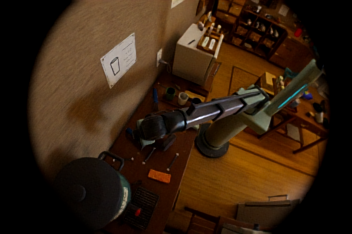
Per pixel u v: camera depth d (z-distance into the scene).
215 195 1.437
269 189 1.552
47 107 0.295
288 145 1.969
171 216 1.262
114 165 0.696
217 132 1.387
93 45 0.368
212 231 0.961
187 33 0.990
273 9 2.637
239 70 2.792
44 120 0.297
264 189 1.545
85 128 0.480
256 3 2.701
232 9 2.703
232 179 1.563
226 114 0.633
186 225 1.236
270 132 1.726
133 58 0.622
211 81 1.186
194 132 0.886
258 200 1.463
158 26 0.731
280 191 1.553
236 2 2.539
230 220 0.605
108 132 0.668
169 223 1.224
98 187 0.321
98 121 0.548
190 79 1.103
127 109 0.787
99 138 0.603
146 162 0.735
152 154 0.764
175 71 1.094
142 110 0.909
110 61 0.474
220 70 2.668
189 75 1.072
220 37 0.994
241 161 1.707
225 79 2.542
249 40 3.406
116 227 0.544
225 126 1.246
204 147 1.680
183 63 1.003
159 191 0.668
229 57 3.000
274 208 0.906
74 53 0.317
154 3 0.580
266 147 1.883
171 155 0.779
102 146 0.658
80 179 0.321
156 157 0.759
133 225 0.564
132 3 0.443
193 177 1.509
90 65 0.390
